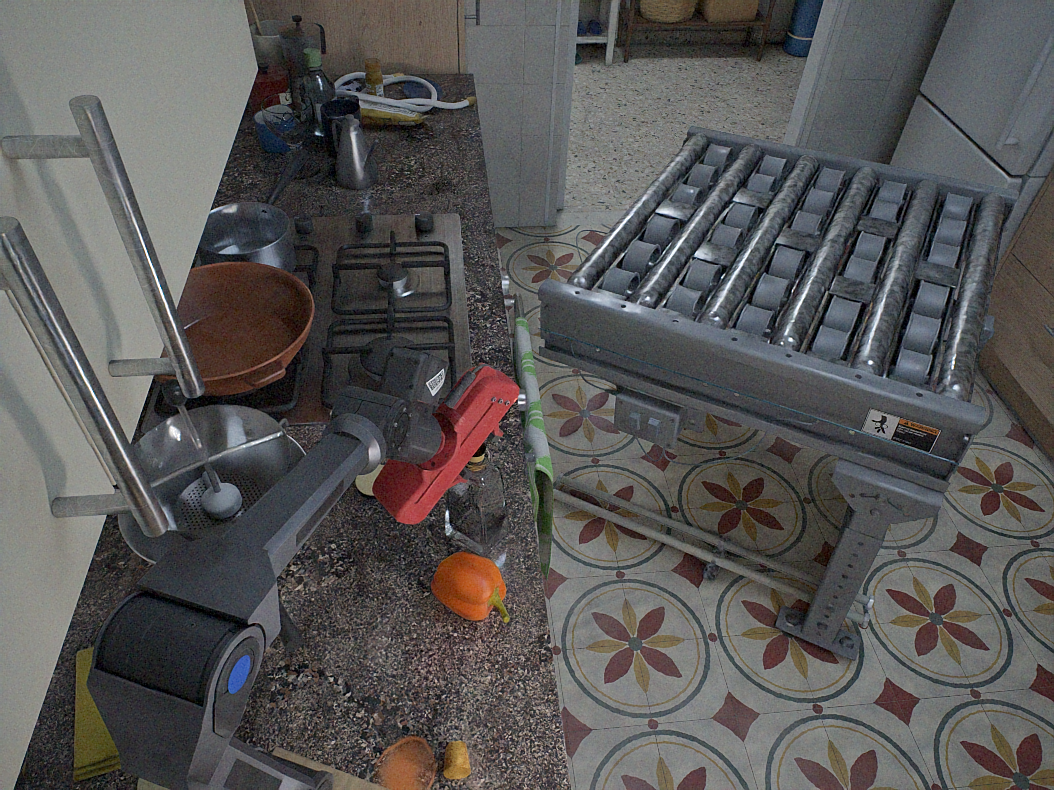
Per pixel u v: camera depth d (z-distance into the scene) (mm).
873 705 1840
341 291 1424
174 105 538
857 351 1572
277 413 1201
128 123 456
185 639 461
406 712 885
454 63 2144
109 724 477
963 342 1562
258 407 1187
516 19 2662
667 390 1691
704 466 2352
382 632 954
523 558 1036
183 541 1022
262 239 1446
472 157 1809
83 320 387
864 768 1737
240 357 1216
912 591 2065
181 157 547
